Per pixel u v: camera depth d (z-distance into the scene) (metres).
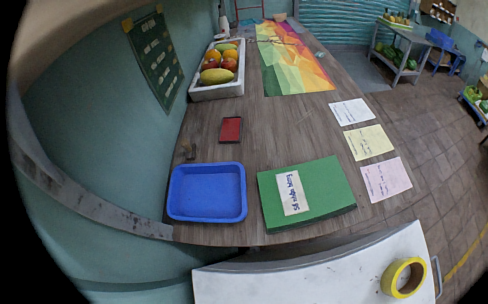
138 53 0.296
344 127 0.480
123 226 0.137
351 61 2.320
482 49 1.349
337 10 2.060
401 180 0.329
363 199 0.315
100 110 0.181
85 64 0.141
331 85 0.633
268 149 0.440
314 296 0.161
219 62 0.736
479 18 1.141
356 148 0.422
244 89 0.636
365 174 0.362
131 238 0.162
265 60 0.799
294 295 0.168
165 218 0.286
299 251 0.494
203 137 0.474
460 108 1.547
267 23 1.311
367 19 2.154
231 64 0.649
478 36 1.361
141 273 0.127
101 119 0.182
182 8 0.538
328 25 2.217
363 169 0.372
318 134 0.468
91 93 0.160
